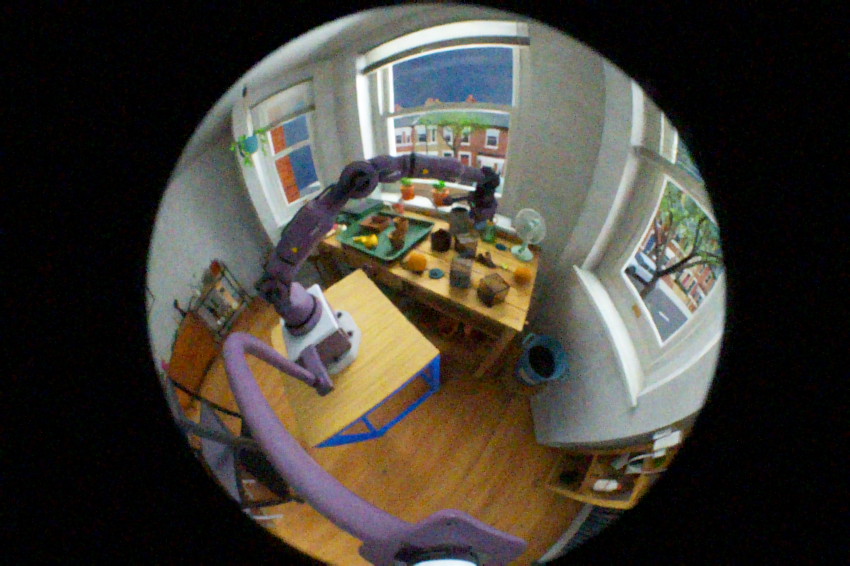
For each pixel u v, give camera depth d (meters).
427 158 0.268
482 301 0.626
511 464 0.734
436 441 0.898
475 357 1.073
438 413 1.031
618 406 0.321
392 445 0.869
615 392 0.363
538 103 0.339
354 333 0.521
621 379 0.352
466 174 0.323
